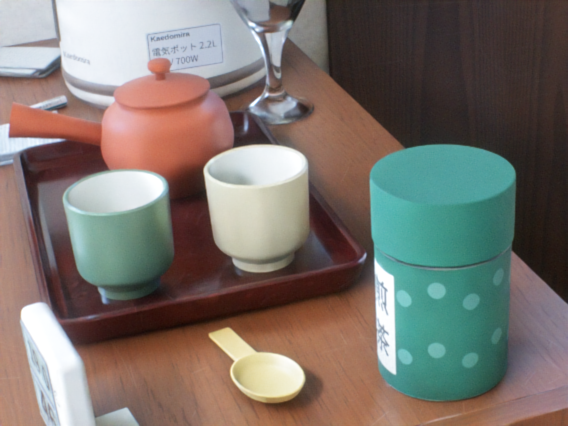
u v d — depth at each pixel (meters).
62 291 0.730
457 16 1.459
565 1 1.506
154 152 0.814
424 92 1.491
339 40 1.416
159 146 0.813
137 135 0.813
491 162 0.604
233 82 1.044
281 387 0.630
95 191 0.731
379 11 1.418
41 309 0.575
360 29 1.420
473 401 0.619
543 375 0.638
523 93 1.546
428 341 0.601
